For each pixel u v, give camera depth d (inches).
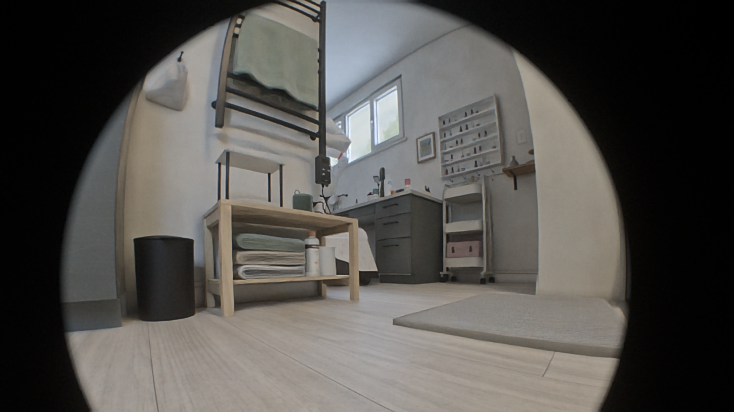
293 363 14.84
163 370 13.25
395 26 84.02
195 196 36.48
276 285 45.55
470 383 11.64
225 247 29.12
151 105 30.99
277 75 38.90
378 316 28.71
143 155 31.27
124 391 10.36
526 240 73.31
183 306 28.25
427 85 94.69
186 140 34.98
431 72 92.61
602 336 15.09
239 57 34.59
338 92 128.21
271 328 23.69
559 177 38.34
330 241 71.59
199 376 12.74
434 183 96.36
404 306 35.67
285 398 10.73
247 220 39.27
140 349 16.67
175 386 11.42
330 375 13.11
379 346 17.83
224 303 29.23
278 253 36.19
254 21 35.11
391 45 94.93
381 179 85.61
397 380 12.37
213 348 17.58
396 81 107.11
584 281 36.60
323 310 33.34
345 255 72.86
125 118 20.12
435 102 92.89
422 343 18.32
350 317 28.37
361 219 101.59
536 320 22.69
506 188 76.67
